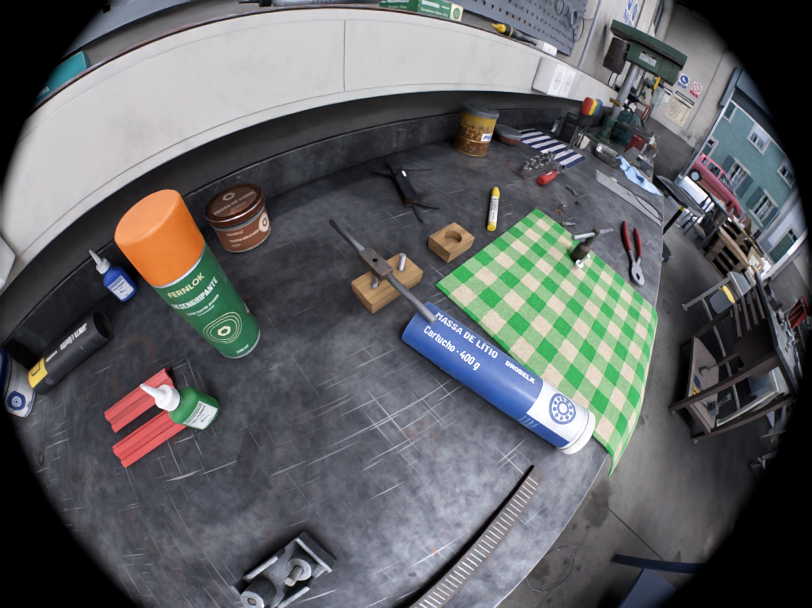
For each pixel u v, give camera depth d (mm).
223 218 313
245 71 167
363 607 135
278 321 311
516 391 234
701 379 1032
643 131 934
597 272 419
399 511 202
